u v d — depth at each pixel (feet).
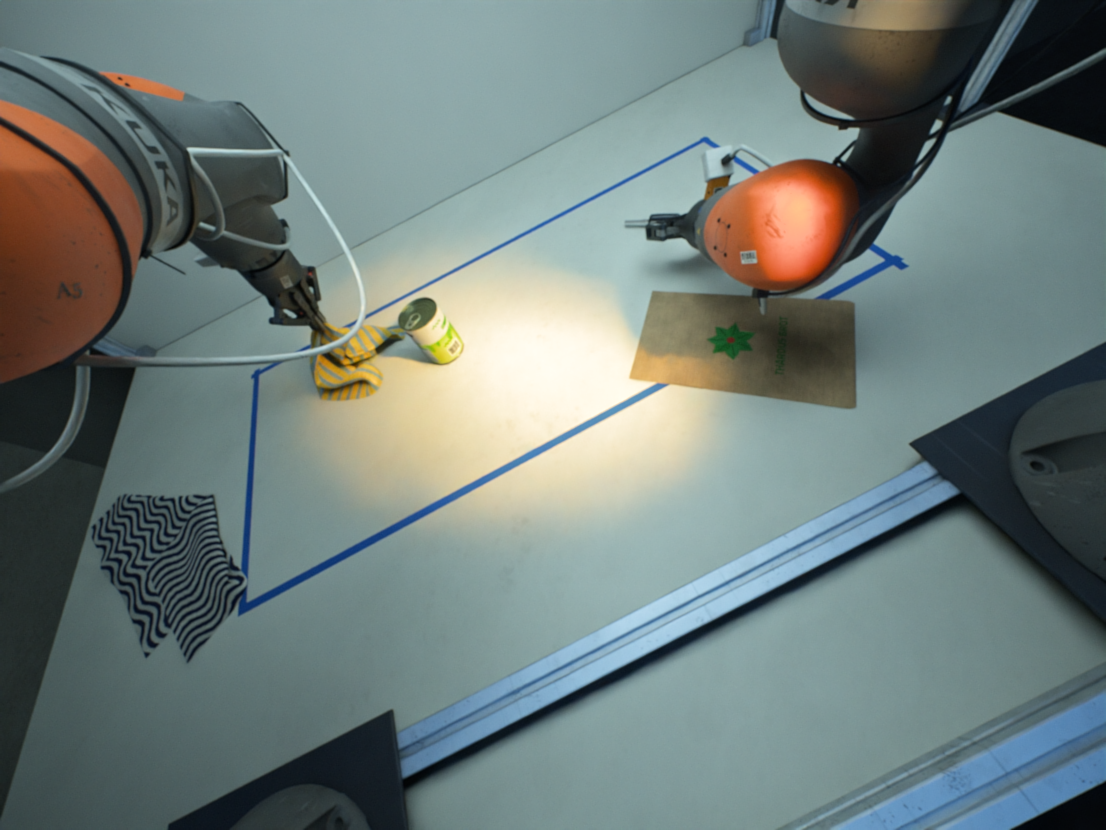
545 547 1.696
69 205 0.518
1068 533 1.131
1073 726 1.000
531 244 2.755
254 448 2.466
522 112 3.084
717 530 1.554
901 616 1.287
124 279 0.630
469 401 2.204
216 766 1.606
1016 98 1.071
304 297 2.081
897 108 0.951
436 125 2.926
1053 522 1.159
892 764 1.134
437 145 3.028
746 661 1.333
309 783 1.360
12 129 0.499
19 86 0.647
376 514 1.999
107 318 0.623
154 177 0.913
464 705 1.371
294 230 3.089
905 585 1.323
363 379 2.446
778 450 1.643
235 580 2.017
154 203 0.910
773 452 1.644
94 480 5.058
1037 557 1.163
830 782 1.148
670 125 3.033
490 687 1.378
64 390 4.296
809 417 1.677
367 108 2.694
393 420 2.282
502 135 3.154
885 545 1.391
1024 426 1.296
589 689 1.408
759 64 3.130
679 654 1.390
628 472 1.764
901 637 1.262
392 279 2.985
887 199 1.230
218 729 1.677
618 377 2.026
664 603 1.366
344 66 2.491
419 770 1.421
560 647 1.496
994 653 1.191
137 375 3.259
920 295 1.818
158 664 1.902
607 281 2.385
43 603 4.087
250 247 1.602
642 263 2.383
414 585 1.764
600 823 1.231
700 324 2.051
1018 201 1.926
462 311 2.595
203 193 1.114
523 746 1.377
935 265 1.873
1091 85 5.795
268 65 2.359
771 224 1.176
